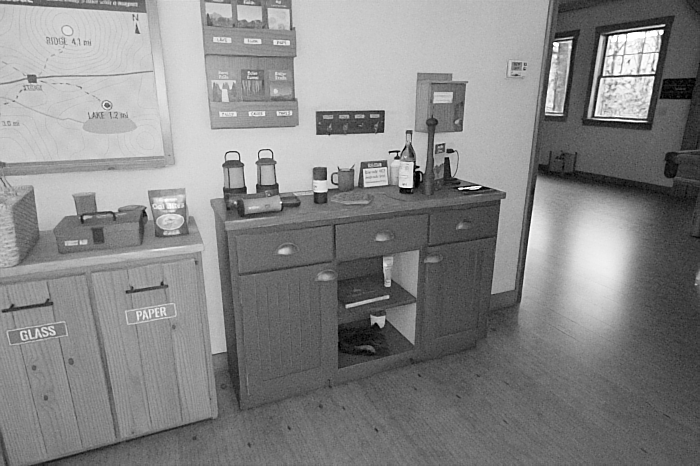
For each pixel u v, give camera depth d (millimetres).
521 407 2000
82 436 1624
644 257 3840
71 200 1787
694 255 3888
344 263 2348
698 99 5694
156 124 1824
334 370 2035
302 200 1952
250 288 1740
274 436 1829
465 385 2151
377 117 2201
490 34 2350
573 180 7274
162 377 1685
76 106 1698
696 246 4119
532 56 2496
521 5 2377
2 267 1378
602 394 2086
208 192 1993
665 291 3177
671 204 5692
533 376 2219
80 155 1747
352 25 2046
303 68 2011
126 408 1662
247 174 2040
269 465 1686
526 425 1891
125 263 1540
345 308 2050
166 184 1913
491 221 2143
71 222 1547
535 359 2362
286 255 1763
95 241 1519
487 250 2184
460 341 2281
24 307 1396
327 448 1768
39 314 1458
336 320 1965
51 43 1615
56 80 1651
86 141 1742
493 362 2335
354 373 2182
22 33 1575
